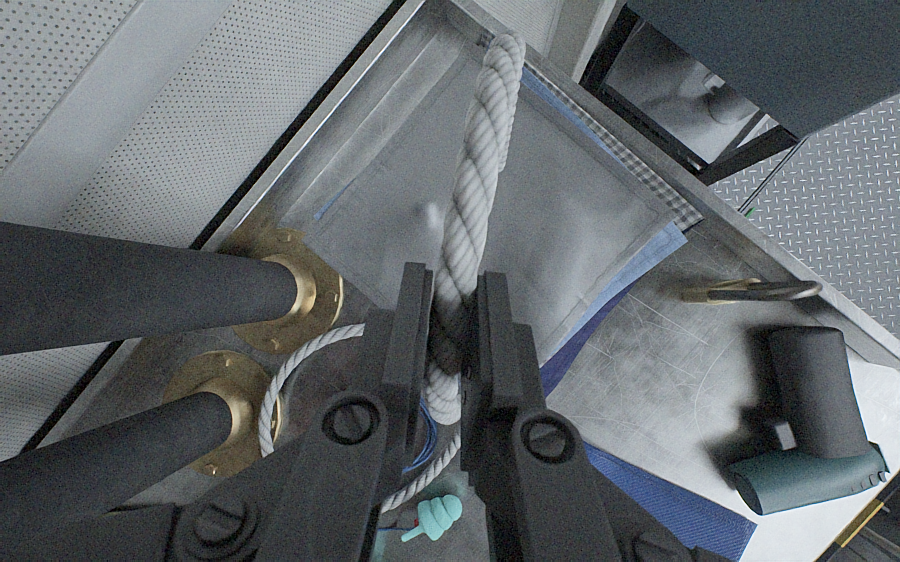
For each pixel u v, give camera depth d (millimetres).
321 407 70
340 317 374
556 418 74
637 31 1125
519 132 360
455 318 99
